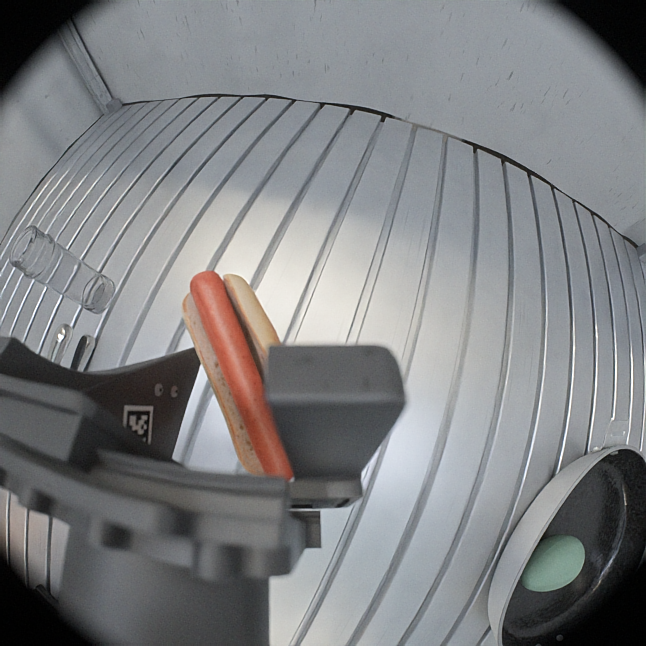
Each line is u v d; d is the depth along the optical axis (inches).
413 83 11.30
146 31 9.19
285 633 5.84
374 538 7.32
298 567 6.93
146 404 3.75
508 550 6.26
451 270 10.42
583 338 9.58
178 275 10.19
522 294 10.18
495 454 8.16
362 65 11.36
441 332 9.59
